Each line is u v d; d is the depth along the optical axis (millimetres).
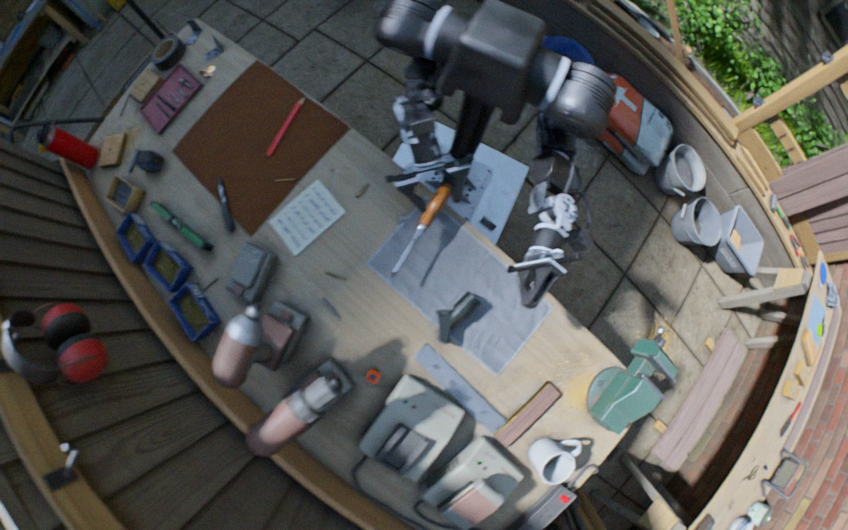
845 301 842
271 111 771
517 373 711
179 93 780
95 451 291
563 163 621
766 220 1283
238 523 400
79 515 177
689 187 1513
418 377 711
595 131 450
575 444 644
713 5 1351
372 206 747
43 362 302
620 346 1577
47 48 1534
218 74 788
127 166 763
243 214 744
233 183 752
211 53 794
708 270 1616
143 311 623
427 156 615
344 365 713
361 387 708
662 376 1557
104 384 406
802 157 948
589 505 1301
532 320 721
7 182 398
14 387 207
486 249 736
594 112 427
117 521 219
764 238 1372
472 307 686
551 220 602
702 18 1479
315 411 477
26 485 144
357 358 715
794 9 913
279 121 768
